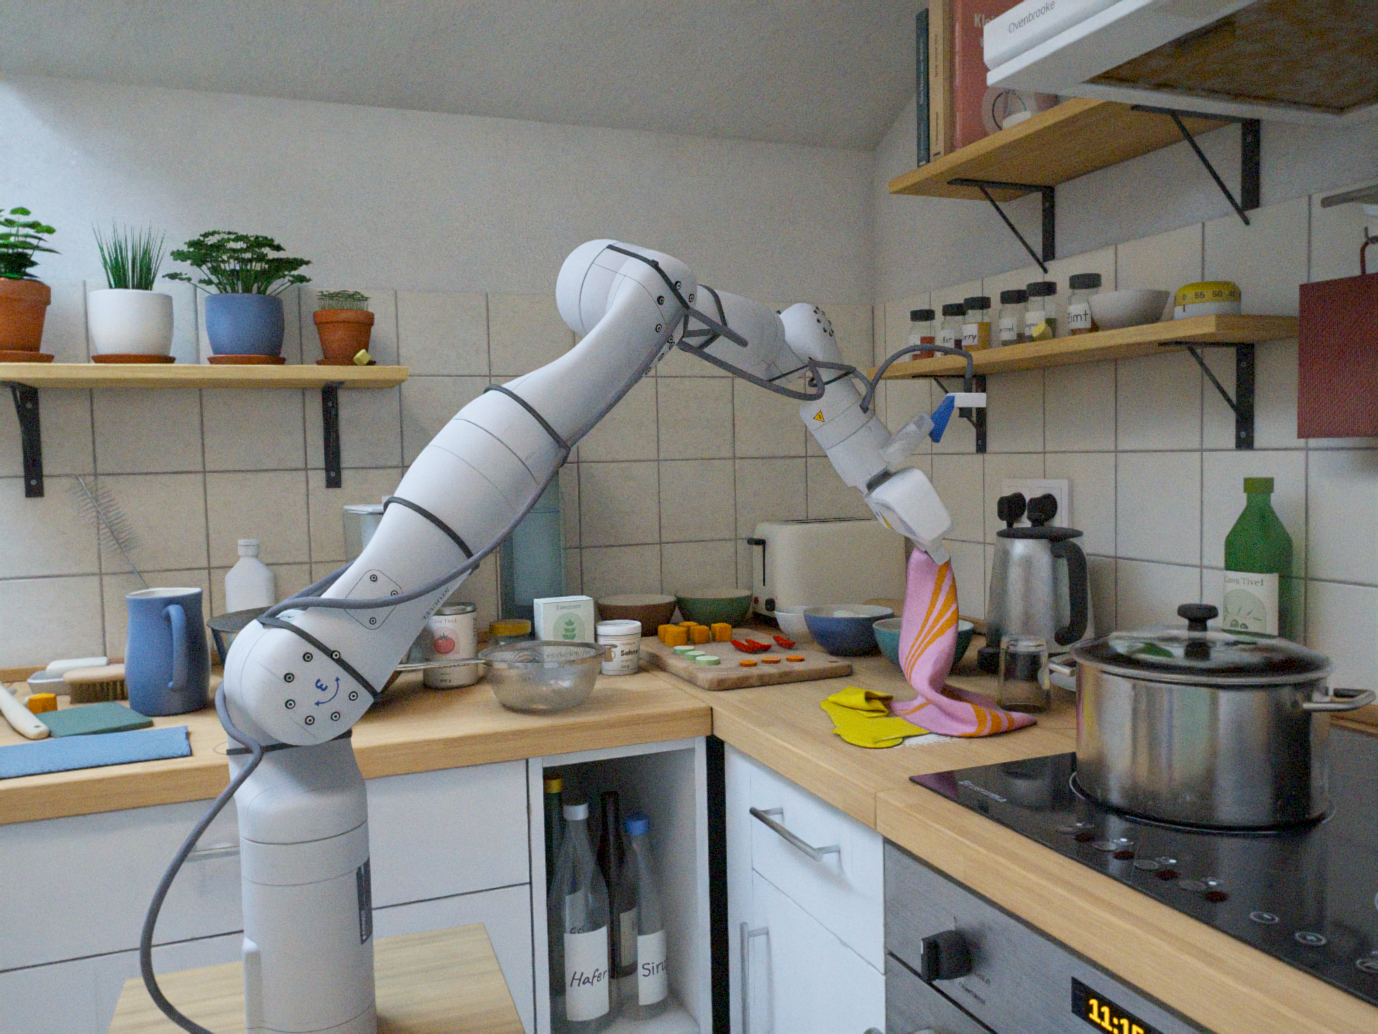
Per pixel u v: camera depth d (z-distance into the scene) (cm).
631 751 133.3
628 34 171.2
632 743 131.2
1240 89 106.9
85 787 109.8
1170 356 143.4
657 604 179.8
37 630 161.4
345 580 78.8
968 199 170.5
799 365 120.6
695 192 196.7
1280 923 69.5
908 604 131.3
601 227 190.6
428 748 122.2
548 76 176.5
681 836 142.0
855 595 190.7
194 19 154.4
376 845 122.6
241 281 157.3
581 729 128.7
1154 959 68.6
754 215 201.2
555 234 187.7
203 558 169.2
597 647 140.0
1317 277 123.2
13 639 160.3
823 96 192.5
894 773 104.8
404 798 123.5
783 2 170.8
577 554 191.2
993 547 179.7
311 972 78.6
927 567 127.3
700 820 137.1
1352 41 94.7
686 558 198.8
